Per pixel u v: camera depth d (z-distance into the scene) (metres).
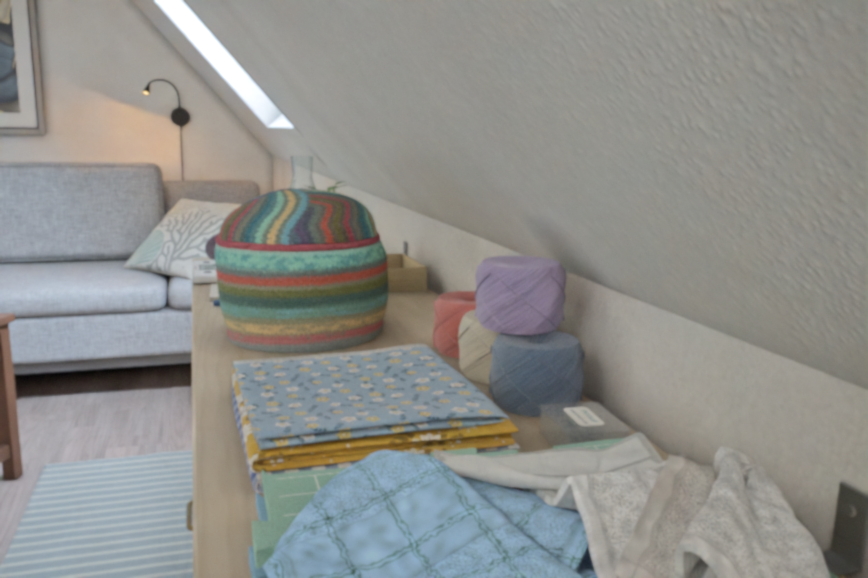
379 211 1.733
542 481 0.456
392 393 0.695
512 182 0.771
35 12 3.550
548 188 0.693
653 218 0.550
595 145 0.535
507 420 0.652
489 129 0.702
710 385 0.630
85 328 2.967
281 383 0.717
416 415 0.616
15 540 1.992
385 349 0.827
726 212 0.454
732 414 0.605
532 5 0.455
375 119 1.091
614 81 0.444
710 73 0.363
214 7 1.558
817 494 0.524
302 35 1.061
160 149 3.835
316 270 0.914
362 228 0.959
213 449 0.660
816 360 0.509
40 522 2.084
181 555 1.935
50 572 1.853
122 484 2.310
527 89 0.558
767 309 0.510
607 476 0.425
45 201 3.424
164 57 3.759
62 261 3.489
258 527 0.461
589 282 0.817
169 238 3.295
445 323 0.924
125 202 3.519
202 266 1.414
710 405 0.631
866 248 0.368
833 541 0.509
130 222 3.530
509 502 0.435
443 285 1.304
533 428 0.717
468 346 0.839
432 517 0.405
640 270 0.658
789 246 0.425
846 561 0.498
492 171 0.801
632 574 0.389
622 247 0.651
